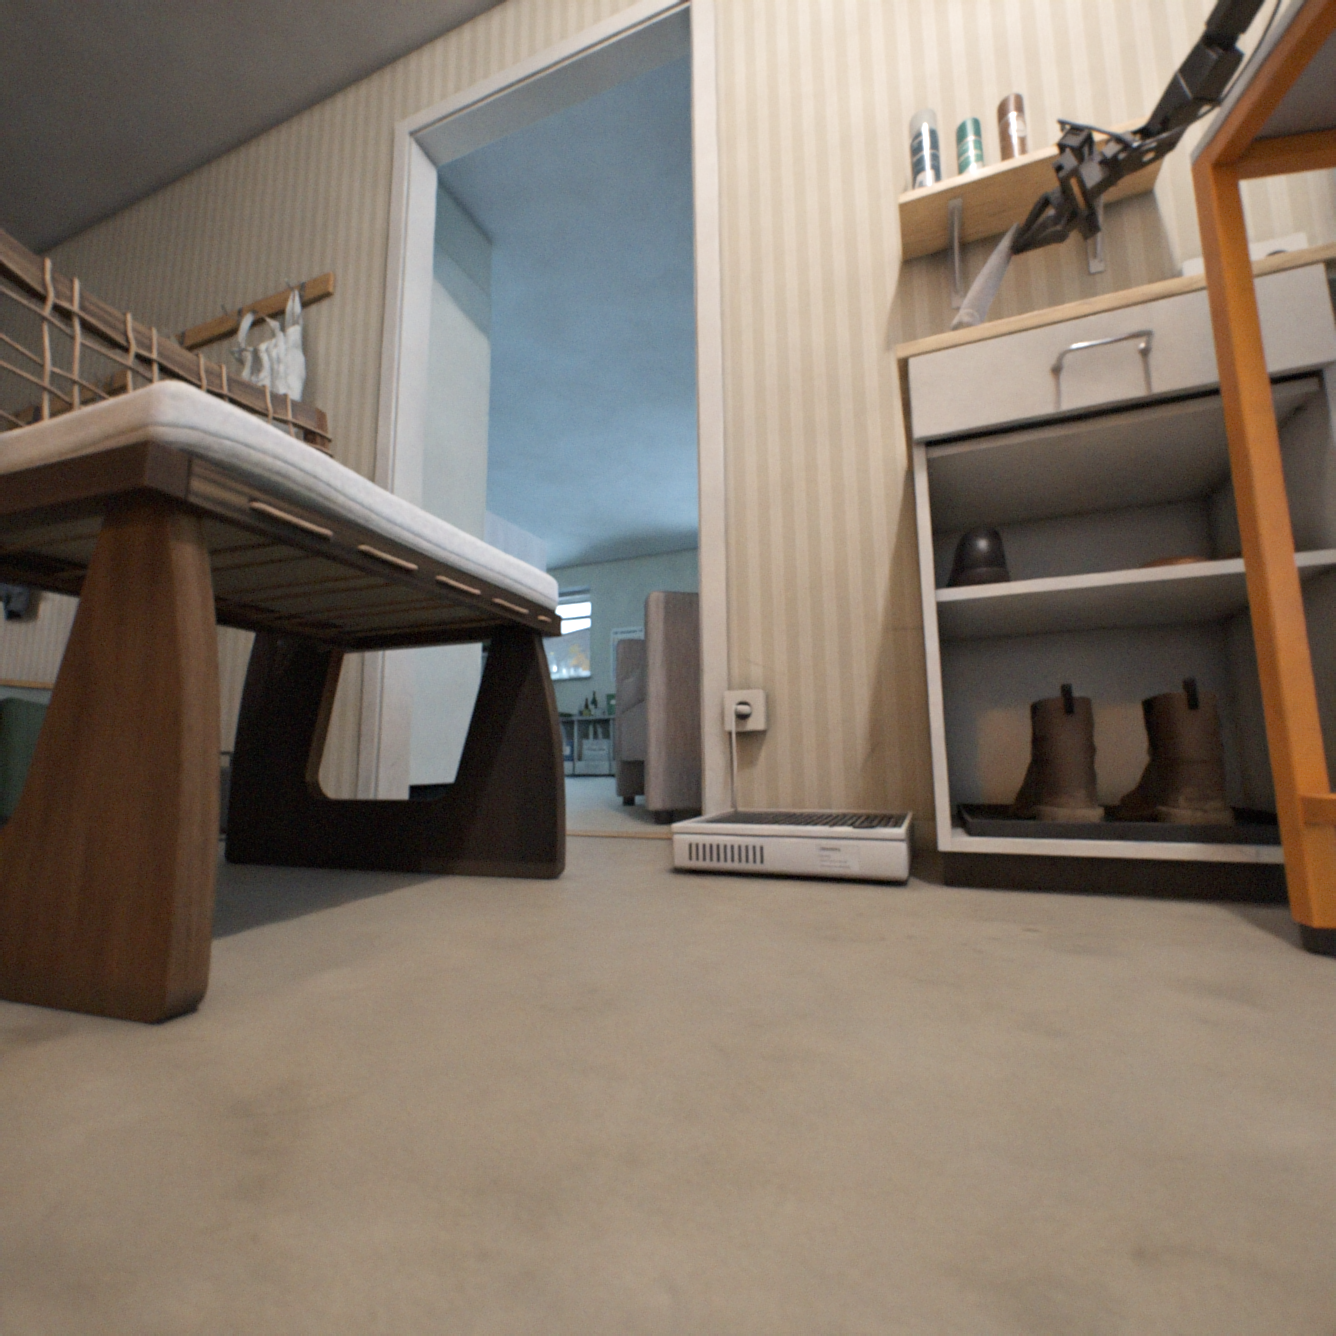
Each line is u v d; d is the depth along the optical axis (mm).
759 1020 412
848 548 1271
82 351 2483
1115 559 1079
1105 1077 333
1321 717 768
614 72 1737
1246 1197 242
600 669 6859
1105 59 1202
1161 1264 211
